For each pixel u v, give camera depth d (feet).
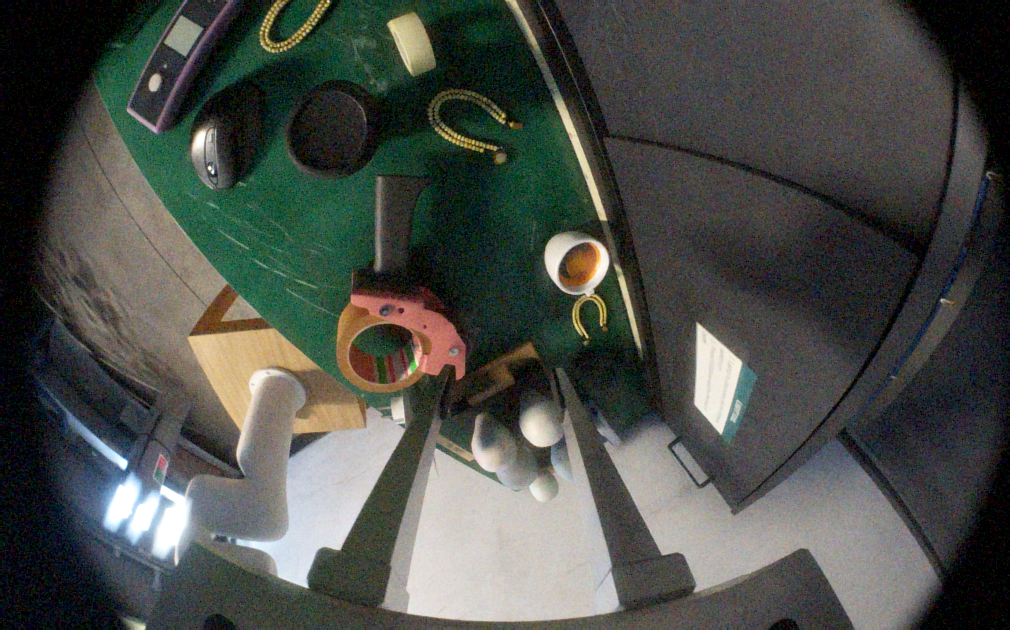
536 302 1.327
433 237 1.015
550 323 1.422
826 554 1.038
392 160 0.824
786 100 0.280
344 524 2.841
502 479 1.417
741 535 1.497
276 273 0.857
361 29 0.551
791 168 0.354
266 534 0.880
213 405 3.363
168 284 2.256
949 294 0.416
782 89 0.273
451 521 2.494
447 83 0.743
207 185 0.593
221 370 1.387
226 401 1.504
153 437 2.073
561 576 1.840
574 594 1.704
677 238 0.784
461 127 0.839
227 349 1.346
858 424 1.164
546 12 0.547
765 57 0.258
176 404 2.752
